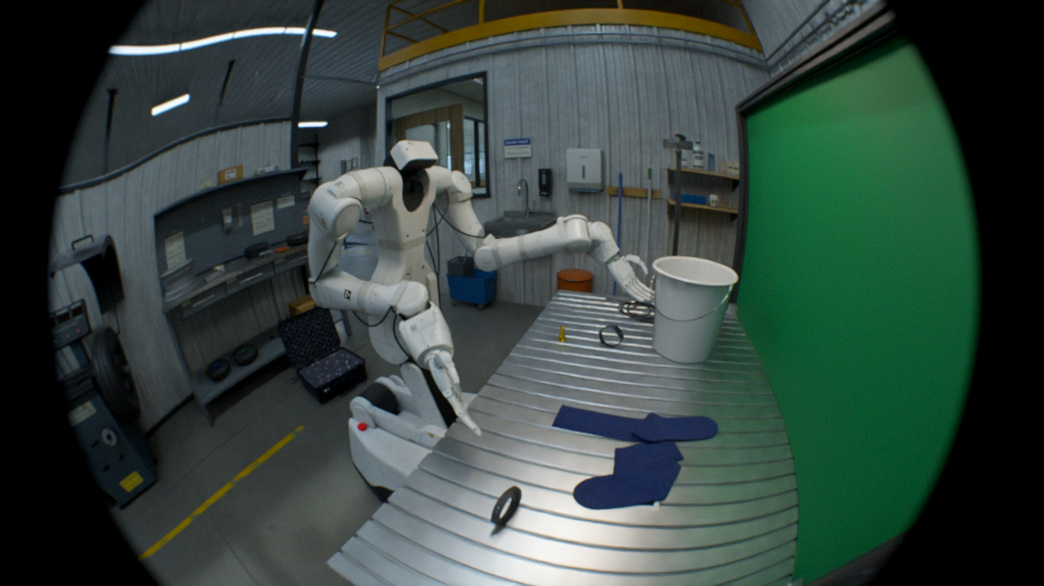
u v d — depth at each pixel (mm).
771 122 632
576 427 637
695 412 632
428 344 608
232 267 1558
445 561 331
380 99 3078
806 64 228
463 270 3024
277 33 2370
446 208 968
